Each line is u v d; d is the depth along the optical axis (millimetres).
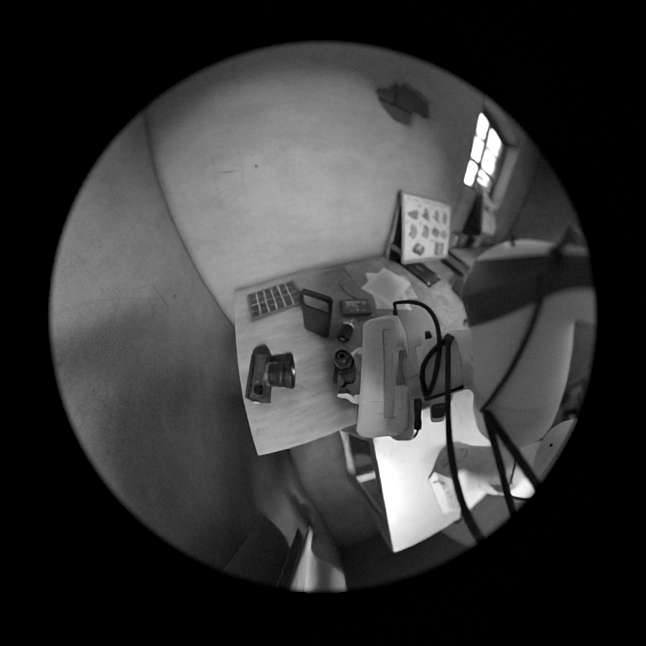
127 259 136
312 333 481
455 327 496
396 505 180
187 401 237
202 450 200
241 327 487
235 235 439
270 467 447
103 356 75
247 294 582
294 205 443
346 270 677
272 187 370
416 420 156
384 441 293
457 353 139
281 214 452
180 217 301
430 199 524
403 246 598
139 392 124
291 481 540
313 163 348
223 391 421
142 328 170
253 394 299
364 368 237
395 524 142
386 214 585
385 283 629
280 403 351
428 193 535
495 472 82
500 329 59
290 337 470
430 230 608
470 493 105
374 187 469
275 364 354
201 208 320
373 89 149
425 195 542
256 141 241
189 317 355
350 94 167
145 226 176
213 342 474
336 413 341
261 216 430
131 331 141
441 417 156
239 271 548
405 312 536
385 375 212
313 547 208
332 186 430
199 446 199
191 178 238
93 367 54
